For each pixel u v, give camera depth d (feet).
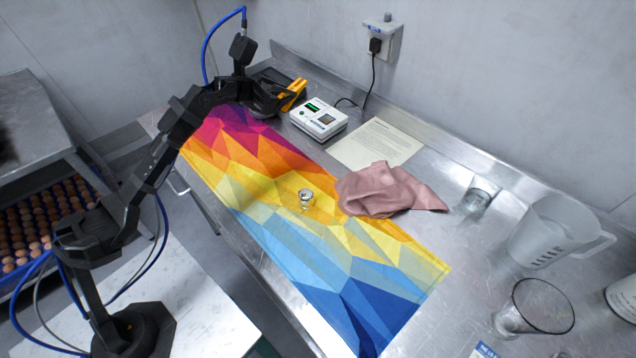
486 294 2.119
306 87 3.950
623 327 1.946
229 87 1.783
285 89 2.002
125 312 2.400
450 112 3.014
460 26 2.485
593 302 2.053
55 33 4.984
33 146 3.901
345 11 3.323
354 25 3.335
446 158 3.000
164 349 2.426
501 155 2.849
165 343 2.454
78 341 2.520
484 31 2.369
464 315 2.034
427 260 2.300
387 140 3.209
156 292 2.767
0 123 4.265
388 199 2.621
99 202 1.792
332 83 3.771
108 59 5.701
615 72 1.920
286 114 3.586
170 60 6.487
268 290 4.406
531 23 2.111
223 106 3.744
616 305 1.982
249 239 2.491
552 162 2.527
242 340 2.471
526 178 2.493
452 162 2.961
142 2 5.559
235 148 3.226
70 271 5.530
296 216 2.617
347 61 3.738
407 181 2.776
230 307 2.649
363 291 2.166
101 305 1.933
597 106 2.087
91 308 1.884
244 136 3.350
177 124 1.719
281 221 2.590
